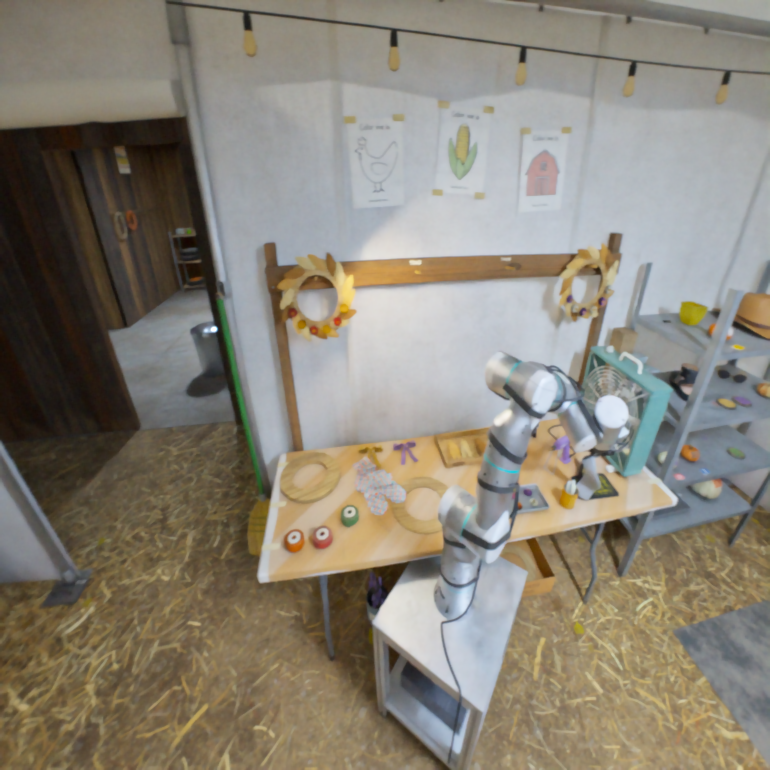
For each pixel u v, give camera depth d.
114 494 2.429
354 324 1.539
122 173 5.281
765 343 1.395
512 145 1.342
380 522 1.337
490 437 0.889
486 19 1.154
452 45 1.168
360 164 1.277
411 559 1.228
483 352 1.705
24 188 2.195
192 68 1.063
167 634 1.653
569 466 1.567
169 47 1.045
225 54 1.080
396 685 1.368
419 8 1.112
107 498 2.396
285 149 1.226
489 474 0.891
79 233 4.677
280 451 1.749
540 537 2.124
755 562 1.895
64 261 2.418
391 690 1.353
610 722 1.344
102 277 4.965
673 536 2.076
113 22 0.994
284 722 1.375
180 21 0.988
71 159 4.312
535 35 1.193
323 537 1.240
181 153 2.231
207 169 1.173
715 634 1.590
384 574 1.948
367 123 1.225
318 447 1.779
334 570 1.189
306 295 1.457
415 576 1.249
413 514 1.368
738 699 1.369
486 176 1.374
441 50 1.170
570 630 1.658
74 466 2.671
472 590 1.102
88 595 1.801
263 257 1.366
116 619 1.702
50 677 1.471
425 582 1.229
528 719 1.370
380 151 1.270
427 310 1.569
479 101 1.257
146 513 2.292
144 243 5.895
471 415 1.850
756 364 2.078
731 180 1.543
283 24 1.076
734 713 1.331
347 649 1.618
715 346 1.290
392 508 1.387
